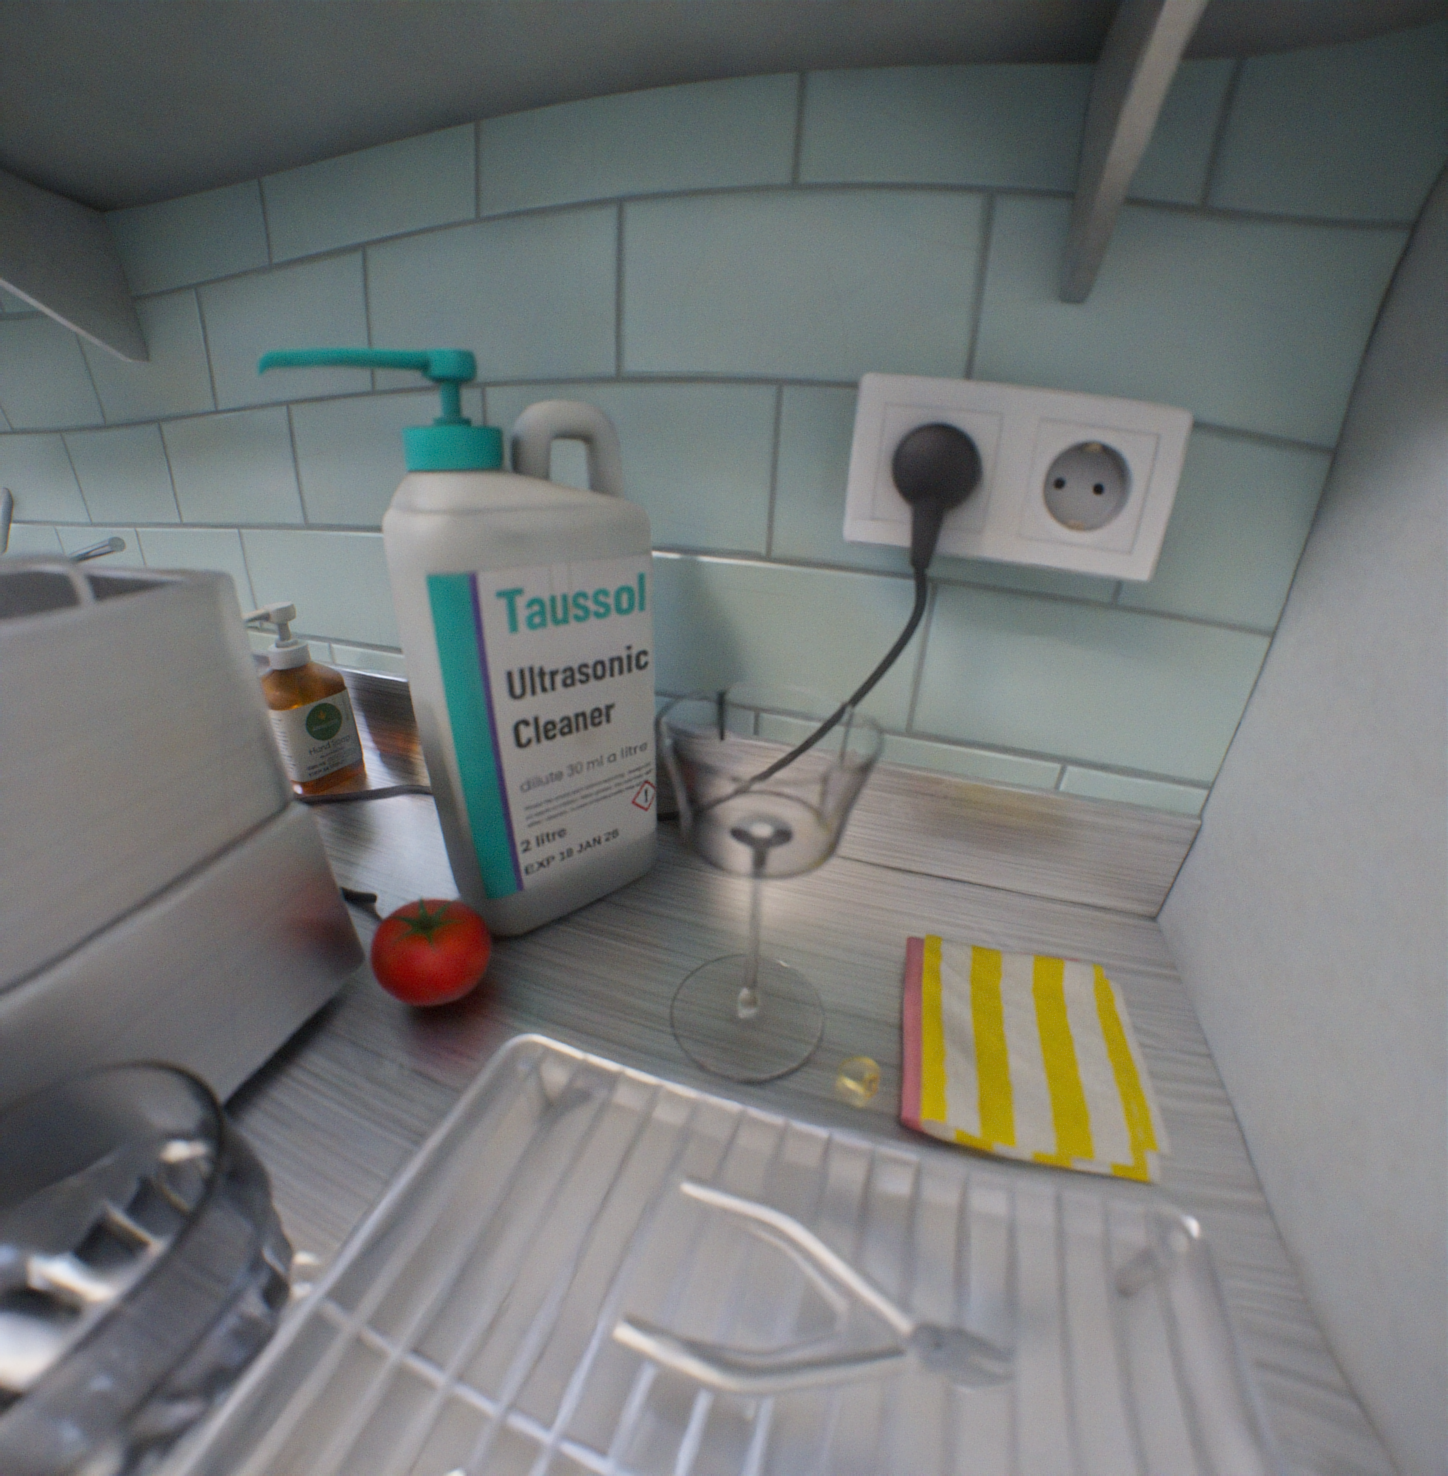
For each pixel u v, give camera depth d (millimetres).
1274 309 226
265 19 203
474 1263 174
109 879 157
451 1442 130
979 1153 228
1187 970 319
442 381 223
